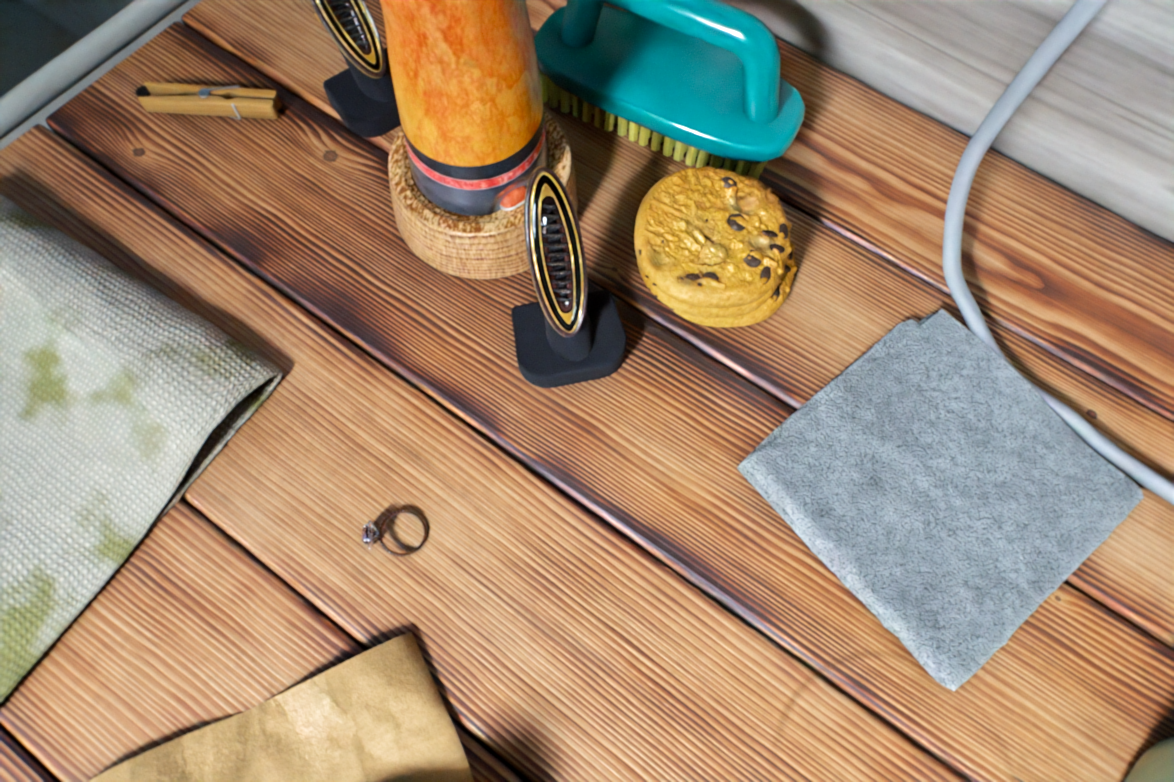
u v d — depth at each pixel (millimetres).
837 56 467
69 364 361
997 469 361
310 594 338
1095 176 427
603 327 379
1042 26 384
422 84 313
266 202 420
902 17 424
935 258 417
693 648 333
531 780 313
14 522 340
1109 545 356
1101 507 353
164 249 406
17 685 320
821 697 327
